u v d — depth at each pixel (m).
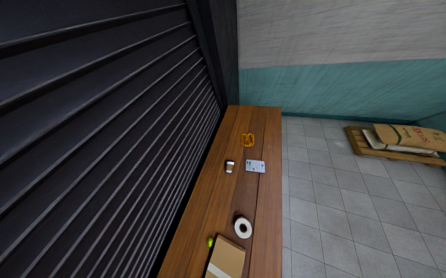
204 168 0.807
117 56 0.292
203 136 0.973
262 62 1.233
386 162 1.279
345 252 0.931
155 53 0.400
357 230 0.996
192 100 0.694
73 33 0.216
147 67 0.373
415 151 1.150
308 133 1.712
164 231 0.674
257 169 0.715
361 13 0.736
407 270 0.813
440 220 0.930
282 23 0.890
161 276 0.504
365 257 0.893
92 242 0.319
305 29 0.888
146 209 0.501
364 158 1.350
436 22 0.683
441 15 0.654
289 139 1.710
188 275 0.491
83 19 0.228
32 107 0.194
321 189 1.242
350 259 0.902
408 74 0.981
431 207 0.989
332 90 1.331
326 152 1.483
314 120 1.840
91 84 0.261
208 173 0.777
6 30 0.159
